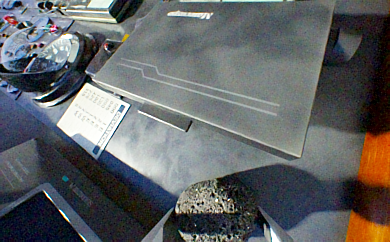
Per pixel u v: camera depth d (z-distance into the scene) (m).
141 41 0.173
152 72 0.144
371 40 0.163
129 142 0.216
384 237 0.099
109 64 0.168
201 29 0.155
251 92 0.107
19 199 0.158
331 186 0.133
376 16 0.170
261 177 0.151
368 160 0.124
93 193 0.167
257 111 0.099
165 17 0.184
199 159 0.177
